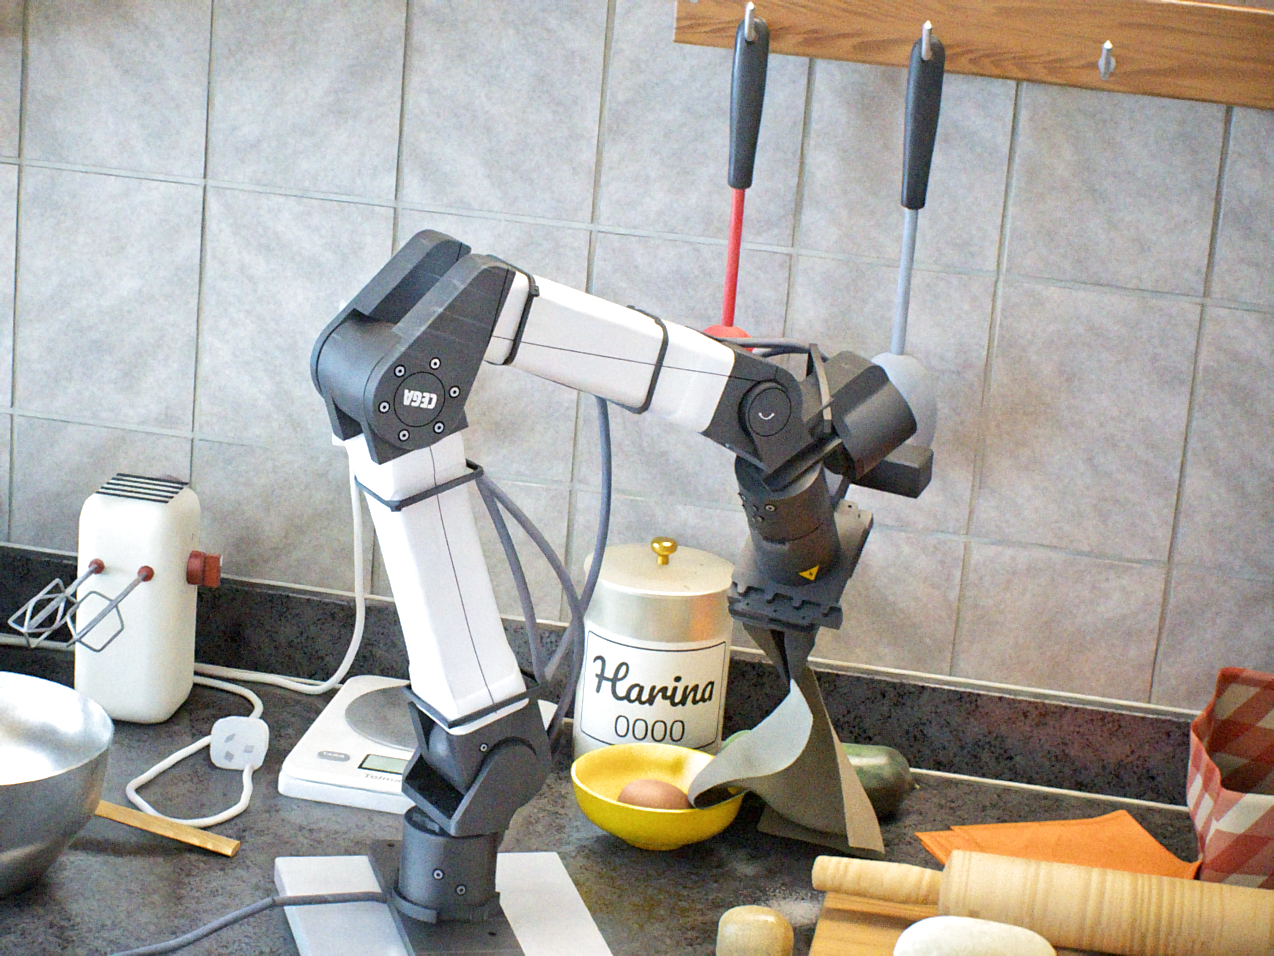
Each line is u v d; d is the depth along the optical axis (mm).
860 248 2377
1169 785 2408
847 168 2364
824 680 2451
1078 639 2416
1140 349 2347
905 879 2124
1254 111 2281
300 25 2434
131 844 2236
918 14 2304
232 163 2476
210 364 2524
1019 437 2386
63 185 2514
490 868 2090
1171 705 2412
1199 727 2275
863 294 2386
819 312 2397
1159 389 2351
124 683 2425
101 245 2519
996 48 2297
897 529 2429
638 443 2458
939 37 2305
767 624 2193
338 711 2442
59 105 2497
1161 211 2316
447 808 2087
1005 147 2332
